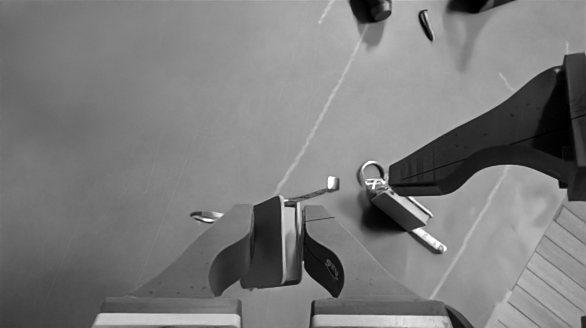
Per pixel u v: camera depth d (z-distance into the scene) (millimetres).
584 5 459
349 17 417
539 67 429
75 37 374
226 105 375
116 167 347
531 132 161
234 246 178
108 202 339
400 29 421
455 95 408
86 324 313
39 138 346
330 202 362
